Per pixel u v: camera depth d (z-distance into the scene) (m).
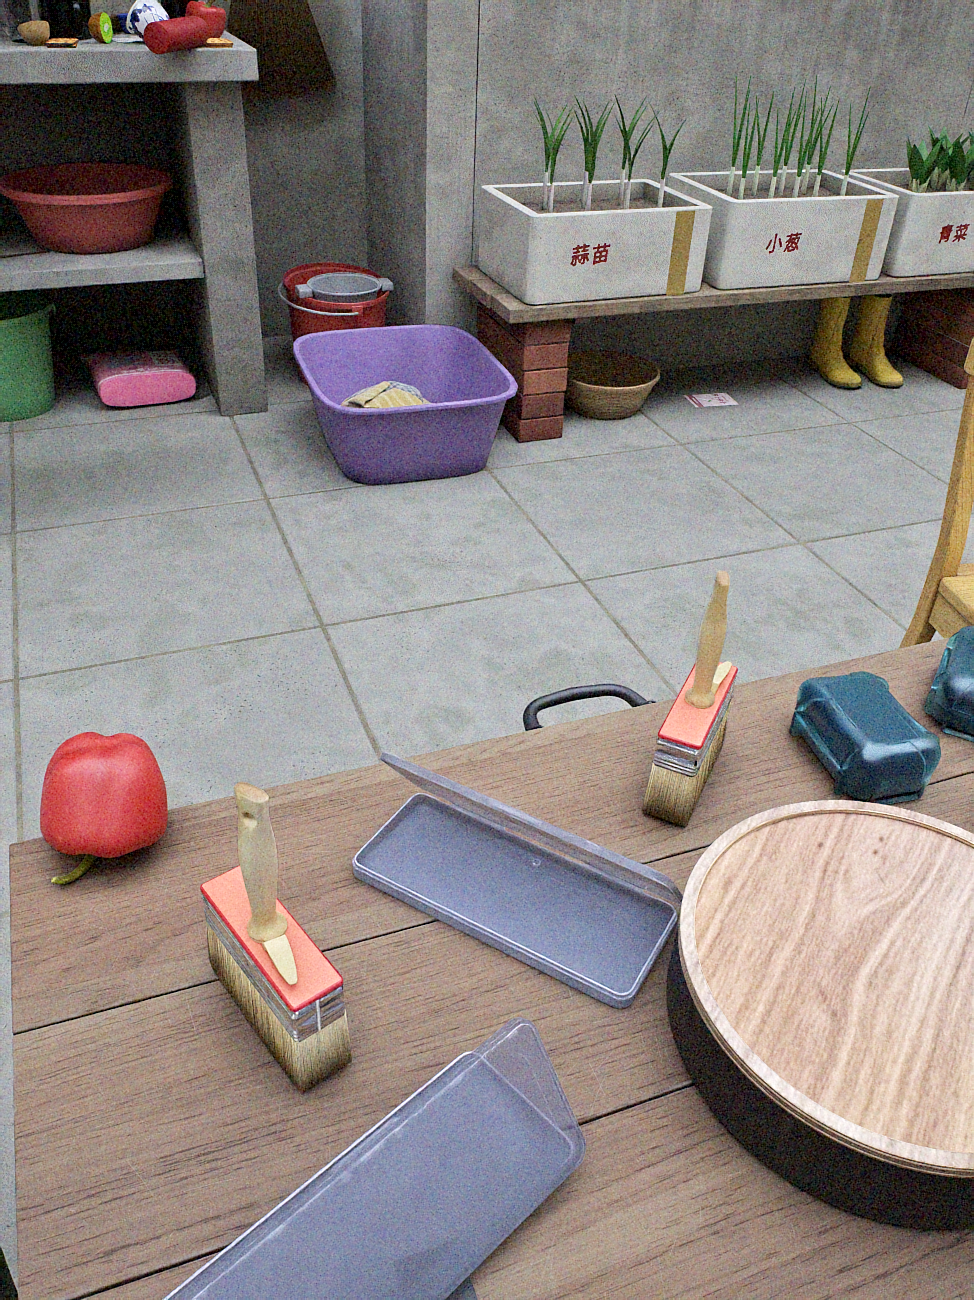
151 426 2.478
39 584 1.894
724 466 2.429
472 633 1.824
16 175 2.387
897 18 2.602
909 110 2.759
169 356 2.664
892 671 0.890
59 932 0.629
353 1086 0.556
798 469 2.433
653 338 2.865
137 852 0.685
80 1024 0.579
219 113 2.171
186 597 1.879
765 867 0.618
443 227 2.483
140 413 2.537
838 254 2.507
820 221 2.439
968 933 0.583
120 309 2.834
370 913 0.652
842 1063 0.512
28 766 1.499
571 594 1.943
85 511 2.124
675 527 2.174
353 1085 0.556
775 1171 0.527
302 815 0.720
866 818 0.655
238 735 1.575
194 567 1.964
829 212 2.434
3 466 2.275
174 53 2.039
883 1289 0.482
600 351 2.742
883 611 1.944
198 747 1.549
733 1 2.432
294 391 2.691
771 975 0.554
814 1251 0.495
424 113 2.340
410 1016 0.593
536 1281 0.479
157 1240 0.486
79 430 2.443
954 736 0.821
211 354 2.505
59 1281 0.469
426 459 2.254
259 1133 0.532
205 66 2.071
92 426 2.465
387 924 0.646
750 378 2.909
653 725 0.817
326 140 2.786
